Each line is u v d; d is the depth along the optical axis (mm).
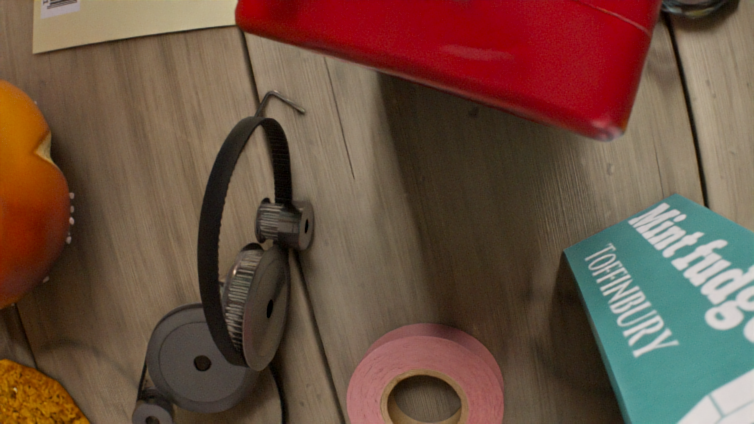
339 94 201
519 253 197
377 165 202
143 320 233
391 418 203
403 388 213
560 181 190
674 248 137
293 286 216
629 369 95
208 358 221
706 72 174
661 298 115
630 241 162
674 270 124
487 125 193
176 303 228
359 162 203
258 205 199
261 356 192
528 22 80
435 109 195
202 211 155
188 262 223
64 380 249
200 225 155
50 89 227
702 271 115
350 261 209
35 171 191
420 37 84
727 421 65
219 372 210
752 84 170
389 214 204
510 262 198
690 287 111
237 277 181
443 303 205
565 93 81
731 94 173
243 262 186
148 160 221
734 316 89
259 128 210
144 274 229
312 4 86
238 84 209
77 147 228
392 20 84
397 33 84
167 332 204
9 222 184
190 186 218
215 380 210
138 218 226
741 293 95
